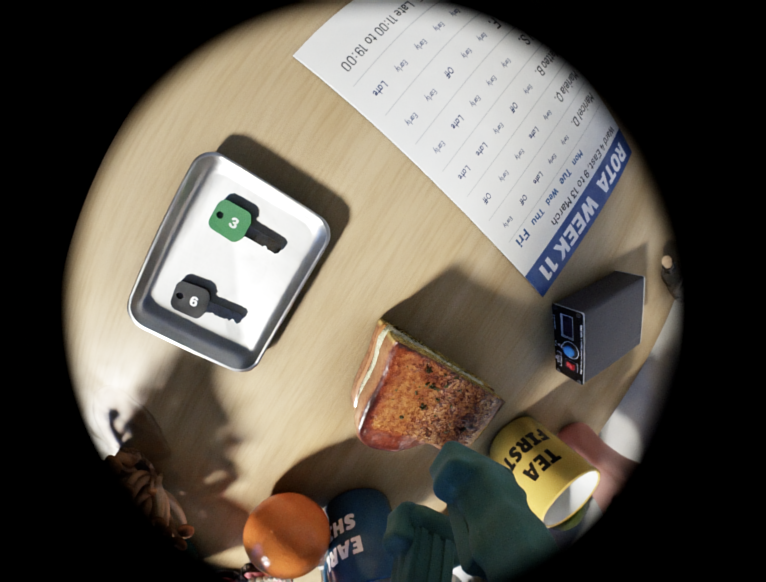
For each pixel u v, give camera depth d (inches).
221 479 9.18
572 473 8.64
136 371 7.48
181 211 6.55
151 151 6.13
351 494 10.38
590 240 10.39
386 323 8.71
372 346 8.61
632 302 9.98
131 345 7.26
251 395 8.61
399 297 8.95
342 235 7.97
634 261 11.50
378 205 7.99
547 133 8.60
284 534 7.72
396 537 3.32
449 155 8.02
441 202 8.43
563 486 8.44
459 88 7.52
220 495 9.36
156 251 6.50
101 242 6.35
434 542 3.28
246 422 8.82
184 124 6.17
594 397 13.40
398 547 3.31
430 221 8.51
